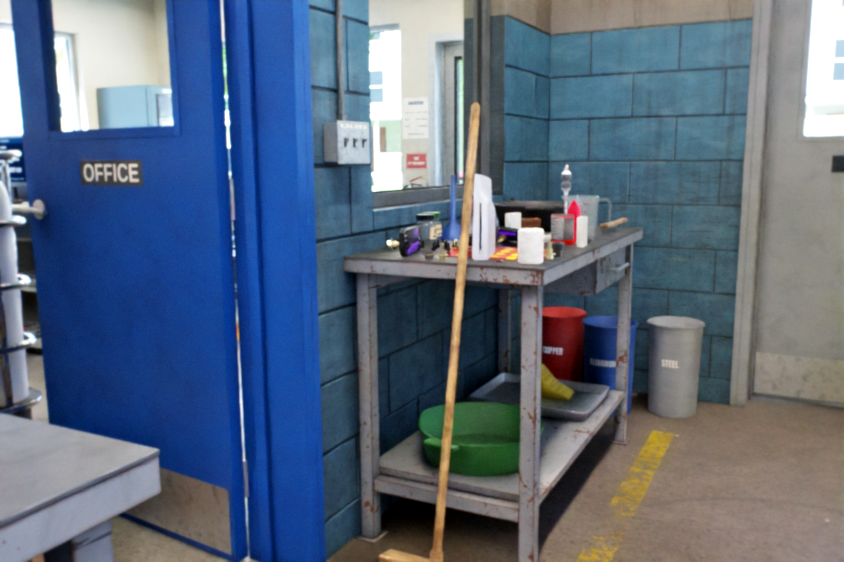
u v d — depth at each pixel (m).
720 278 3.472
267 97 1.928
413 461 2.343
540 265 1.941
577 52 3.615
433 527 2.380
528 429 2.010
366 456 2.267
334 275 2.122
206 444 2.157
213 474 2.159
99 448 0.724
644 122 3.522
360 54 2.165
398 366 2.498
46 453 0.712
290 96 1.896
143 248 2.189
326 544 2.179
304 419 2.030
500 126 3.217
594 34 3.566
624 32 3.503
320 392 2.077
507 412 2.534
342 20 2.072
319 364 2.063
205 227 2.031
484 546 2.261
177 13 1.974
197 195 2.030
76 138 2.286
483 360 3.170
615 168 3.615
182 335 2.148
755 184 3.335
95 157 2.253
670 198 3.520
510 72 3.225
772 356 3.567
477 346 3.100
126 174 2.183
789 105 3.380
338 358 2.169
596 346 3.344
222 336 2.055
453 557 2.200
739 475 2.752
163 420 2.252
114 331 2.324
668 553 2.214
